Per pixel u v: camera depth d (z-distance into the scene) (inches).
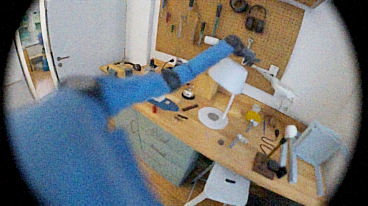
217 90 42.11
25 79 44.06
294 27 21.37
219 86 41.09
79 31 39.75
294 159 19.58
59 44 34.80
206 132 25.56
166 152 32.68
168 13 38.93
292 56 25.37
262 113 34.89
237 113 31.89
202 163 46.25
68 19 32.98
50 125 3.02
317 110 24.95
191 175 49.47
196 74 18.77
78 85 7.57
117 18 51.69
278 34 24.76
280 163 19.24
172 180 40.04
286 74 28.20
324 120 23.98
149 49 53.42
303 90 26.39
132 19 49.77
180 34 41.64
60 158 2.33
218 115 30.23
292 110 30.26
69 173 2.14
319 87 22.94
